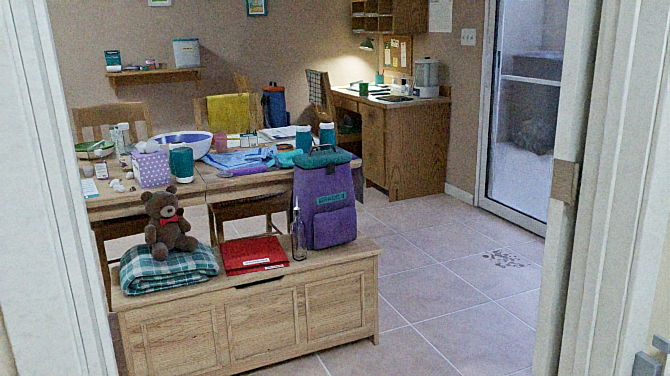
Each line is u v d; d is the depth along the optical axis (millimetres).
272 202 2744
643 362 1017
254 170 2226
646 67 881
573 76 1021
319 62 4670
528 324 2387
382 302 2611
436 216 3699
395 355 2200
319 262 2024
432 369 2105
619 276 995
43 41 555
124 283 1799
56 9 3781
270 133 2884
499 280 2786
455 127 3942
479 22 3512
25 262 547
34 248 546
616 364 1039
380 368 2122
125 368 2176
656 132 888
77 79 3957
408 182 4026
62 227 566
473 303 2574
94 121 2768
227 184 2103
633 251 966
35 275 554
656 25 854
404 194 4043
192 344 1925
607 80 954
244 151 2524
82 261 615
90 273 641
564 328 1155
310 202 2054
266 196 2752
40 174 543
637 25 883
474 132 3740
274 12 4393
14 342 565
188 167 2054
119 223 2495
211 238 3118
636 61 896
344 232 2120
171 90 4244
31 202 533
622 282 991
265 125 4449
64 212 562
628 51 895
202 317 1911
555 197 1107
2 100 499
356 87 4521
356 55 4790
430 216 3702
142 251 1964
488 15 3431
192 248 1937
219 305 1924
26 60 510
